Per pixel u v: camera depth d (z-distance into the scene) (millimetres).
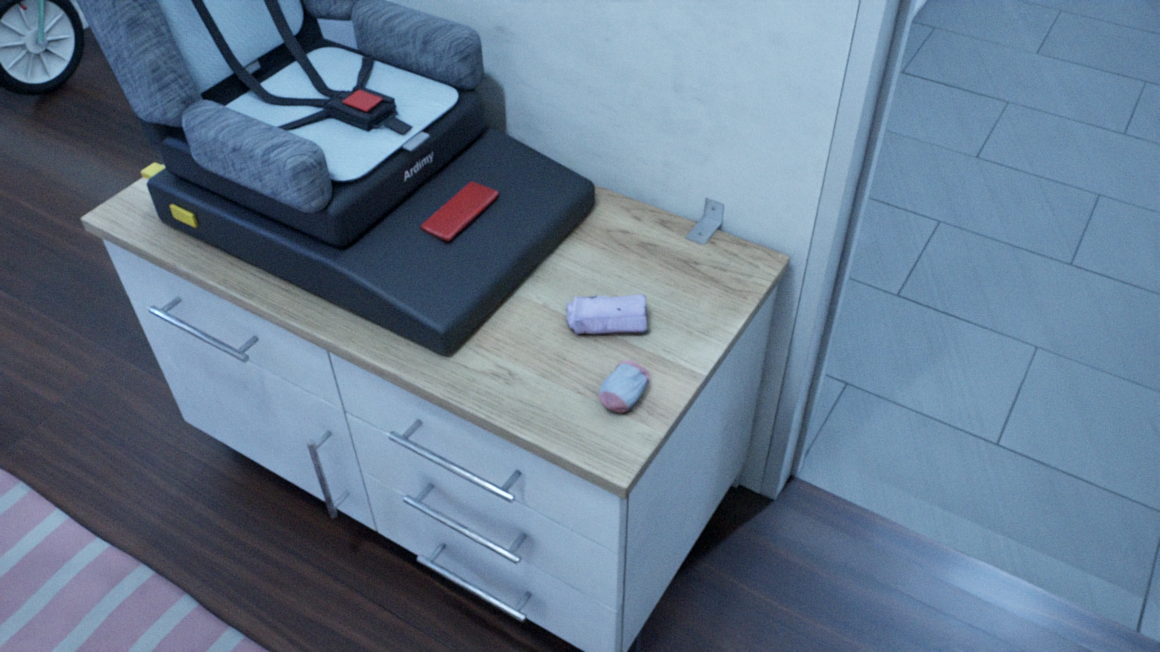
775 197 1383
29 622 1649
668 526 1431
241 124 1223
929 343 2088
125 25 1188
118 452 1907
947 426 1931
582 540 1287
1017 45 2949
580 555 1316
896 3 1171
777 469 1752
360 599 1680
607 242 1436
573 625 1464
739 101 1316
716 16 1256
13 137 2664
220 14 1365
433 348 1272
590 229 1457
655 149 1447
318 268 1303
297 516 1799
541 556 1380
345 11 1456
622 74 1394
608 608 1368
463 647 1616
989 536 1754
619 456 1162
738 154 1371
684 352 1280
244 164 1233
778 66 1252
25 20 2671
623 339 1297
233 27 1386
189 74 1259
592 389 1236
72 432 1943
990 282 2220
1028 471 1853
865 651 1604
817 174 1321
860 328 2122
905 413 1955
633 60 1369
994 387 2000
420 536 1567
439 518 1382
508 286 1337
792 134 1304
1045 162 2535
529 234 1368
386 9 1430
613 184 1537
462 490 1386
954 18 3068
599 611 1389
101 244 2345
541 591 1451
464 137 1431
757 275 1382
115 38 1214
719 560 1725
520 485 1286
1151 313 2146
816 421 1944
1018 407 1962
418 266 1300
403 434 1307
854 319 2141
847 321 2137
